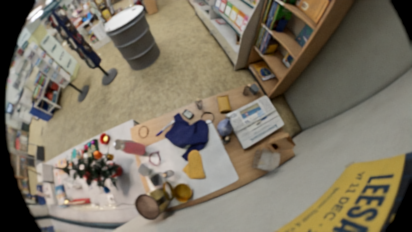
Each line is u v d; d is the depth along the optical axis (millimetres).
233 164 628
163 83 1703
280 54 1319
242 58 1578
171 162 624
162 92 1649
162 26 2281
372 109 324
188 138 645
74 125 1441
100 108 1564
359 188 108
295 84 1331
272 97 1593
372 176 97
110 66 1891
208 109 739
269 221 210
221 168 617
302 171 383
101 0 1248
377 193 59
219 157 638
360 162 165
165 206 469
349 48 530
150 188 565
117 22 1106
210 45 1986
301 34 881
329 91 889
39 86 904
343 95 742
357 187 115
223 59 1862
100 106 1577
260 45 1261
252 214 278
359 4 255
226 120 588
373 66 379
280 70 1222
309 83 1113
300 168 421
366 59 420
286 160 627
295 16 869
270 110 705
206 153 645
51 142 1261
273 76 1581
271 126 670
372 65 385
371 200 62
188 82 1704
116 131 990
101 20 1655
